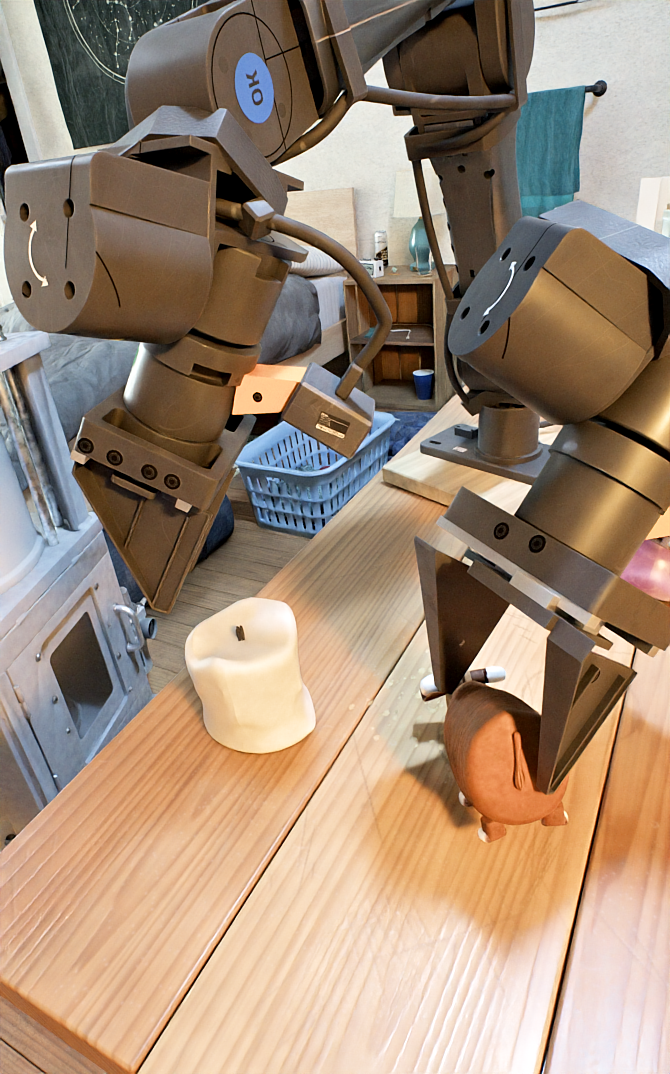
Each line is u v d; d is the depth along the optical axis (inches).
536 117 98.38
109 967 12.76
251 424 15.90
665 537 13.85
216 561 82.53
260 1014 11.79
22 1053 38.01
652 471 11.23
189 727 18.02
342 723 17.57
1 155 143.29
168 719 18.36
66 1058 37.55
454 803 15.11
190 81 10.97
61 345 80.21
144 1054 11.50
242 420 15.86
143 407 13.44
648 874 13.21
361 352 13.16
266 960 12.58
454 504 13.38
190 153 10.84
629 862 13.46
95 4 126.34
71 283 10.01
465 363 25.20
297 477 79.55
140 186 9.91
